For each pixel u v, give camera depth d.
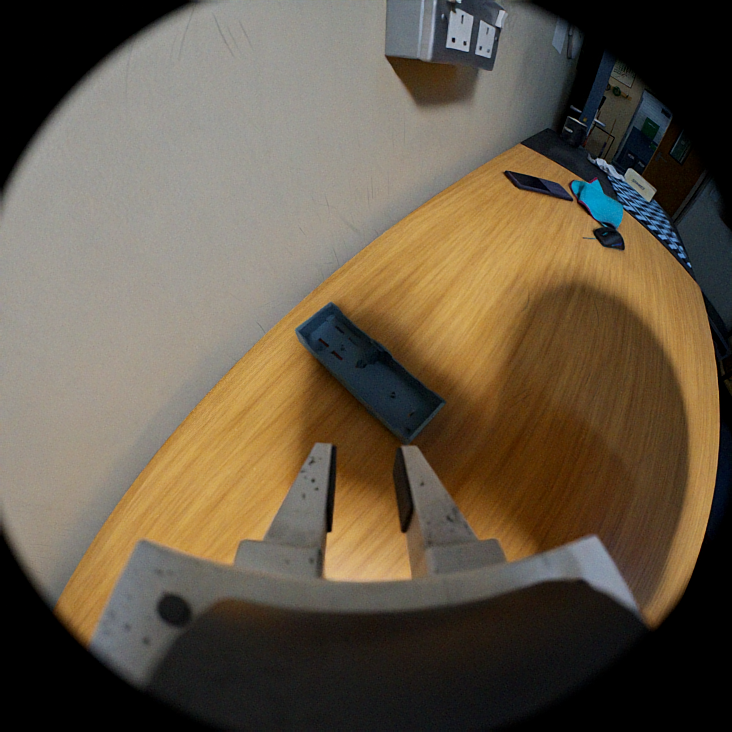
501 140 0.410
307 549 0.058
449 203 0.298
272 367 0.206
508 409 0.190
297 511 0.074
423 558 0.060
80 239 0.072
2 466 0.056
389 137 0.198
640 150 2.698
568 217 0.311
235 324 0.211
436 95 0.190
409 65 0.138
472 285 0.240
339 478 0.172
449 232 0.272
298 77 0.100
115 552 0.132
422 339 0.215
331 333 0.207
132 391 0.150
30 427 0.077
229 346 0.220
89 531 0.146
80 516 0.132
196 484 0.166
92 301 0.095
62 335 0.085
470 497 0.165
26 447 0.075
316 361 0.208
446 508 0.077
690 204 0.694
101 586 0.112
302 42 0.079
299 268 0.234
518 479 0.168
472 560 0.055
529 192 0.331
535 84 0.331
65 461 0.109
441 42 0.094
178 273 0.138
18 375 0.064
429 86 0.174
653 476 0.153
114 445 0.152
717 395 0.179
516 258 0.259
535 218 0.298
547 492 0.162
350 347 0.202
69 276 0.076
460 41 0.099
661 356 0.210
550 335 0.218
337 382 0.201
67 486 0.114
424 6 0.066
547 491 0.162
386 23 0.090
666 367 0.203
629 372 0.201
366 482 0.171
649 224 0.358
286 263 0.216
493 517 0.158
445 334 0.217
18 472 0.069
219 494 0.165
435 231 0.272
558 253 0.269
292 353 0.210
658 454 0.161
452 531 0.068
